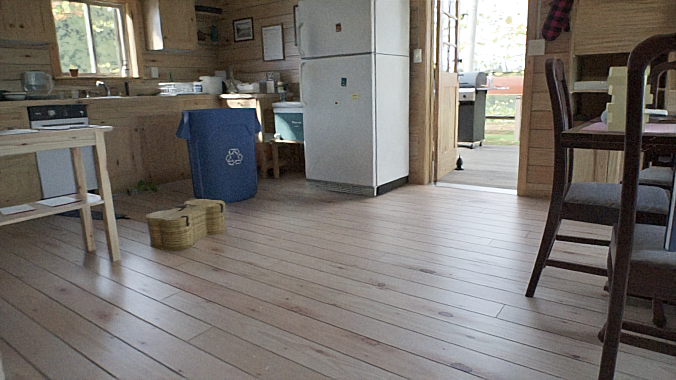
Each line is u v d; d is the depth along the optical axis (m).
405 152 4.157
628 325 1.367
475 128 6.524
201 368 1.508
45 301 2.034
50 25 3.775
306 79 3.949
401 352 1.570
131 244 2.793
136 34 4.707
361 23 3.515
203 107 4.841
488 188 4.027
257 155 4.967
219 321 1.819
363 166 3.771
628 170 1.084
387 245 2.649
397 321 1.780
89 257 2.584
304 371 1.478
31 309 1.959
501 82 7.632
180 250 2.662
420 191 4.004
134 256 2.582
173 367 1.517
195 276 2.280
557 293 1.975
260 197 3.949
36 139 2.138
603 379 1.173
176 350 1.618
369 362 1.517
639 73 0.997
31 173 3.558
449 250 2.538
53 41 3.808
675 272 1.089
